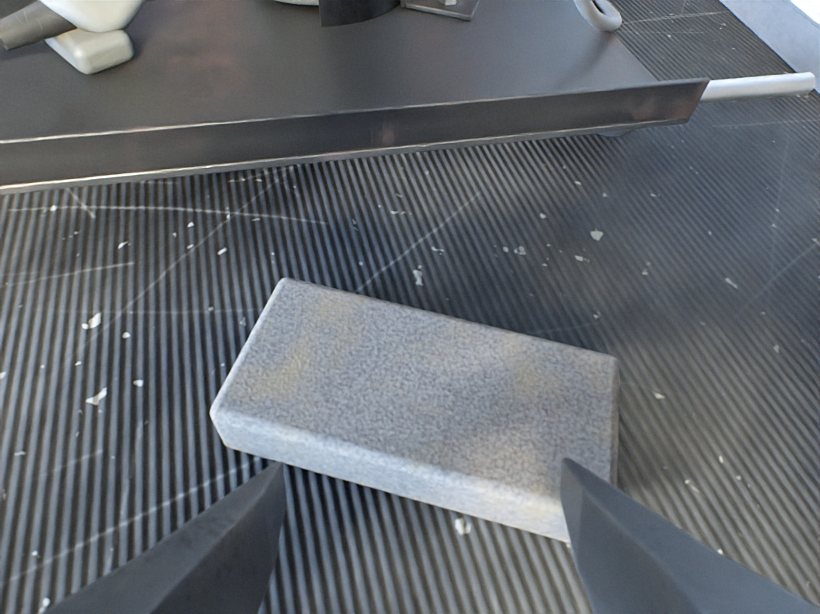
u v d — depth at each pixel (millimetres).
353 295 167
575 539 110
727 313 200
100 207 213
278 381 147
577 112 231
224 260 201
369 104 240
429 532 147
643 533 88
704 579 76
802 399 180
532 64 270
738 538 151
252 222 214
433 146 227
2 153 185
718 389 180
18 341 175
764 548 150
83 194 217
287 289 166
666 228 226
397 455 136
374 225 217
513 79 260
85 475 150
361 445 137
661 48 322
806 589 144
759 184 248
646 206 234
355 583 138
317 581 138
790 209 239
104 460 153
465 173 240
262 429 140
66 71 241
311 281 197
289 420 140
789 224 233
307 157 216
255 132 202
